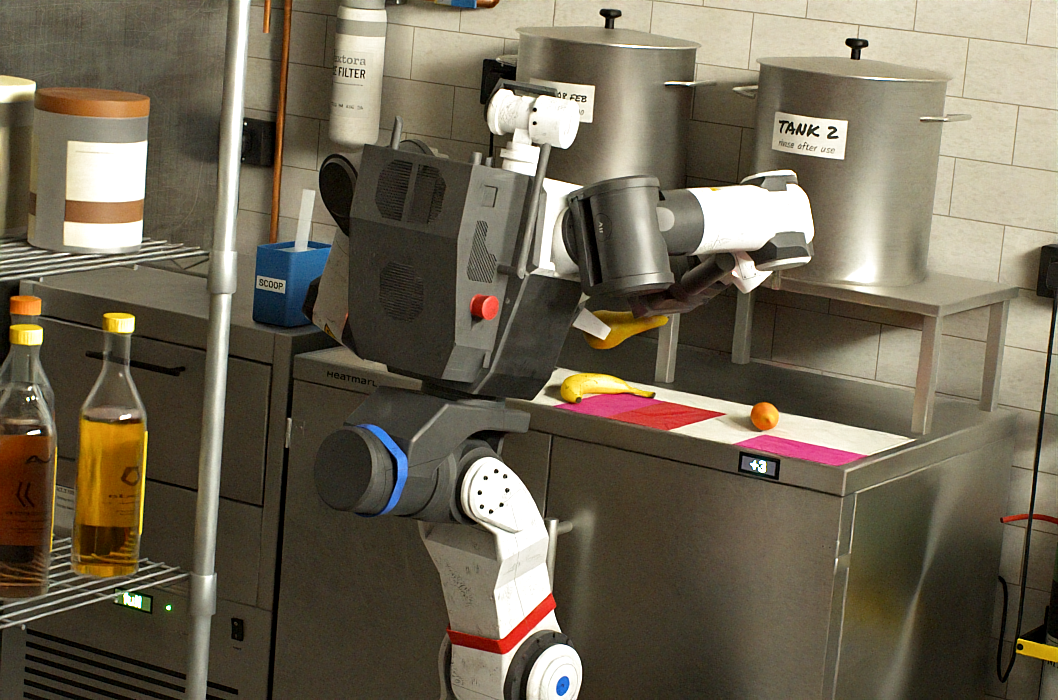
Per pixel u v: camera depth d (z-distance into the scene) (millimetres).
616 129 4550
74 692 4909
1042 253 4471
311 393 4497
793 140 4340
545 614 3910
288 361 4568
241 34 3045
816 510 4031
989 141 4541
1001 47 4511
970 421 4422
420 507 3685
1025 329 4546
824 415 4372
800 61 4386
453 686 3946
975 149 4556
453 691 3953
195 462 4696
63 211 3005
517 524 3773
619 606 4230
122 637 4834
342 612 4516
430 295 3602
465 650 3911
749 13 4747
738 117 4782
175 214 5273
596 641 4260
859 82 4288
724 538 4118
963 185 4574
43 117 3004
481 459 3715
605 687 4261
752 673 4120
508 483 3741
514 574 3836
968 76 4547
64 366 4829
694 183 4843
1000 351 4497
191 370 4677
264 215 5356
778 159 4365
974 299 4344
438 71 5102
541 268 3627
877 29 4624
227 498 4681
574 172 4567
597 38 4549
